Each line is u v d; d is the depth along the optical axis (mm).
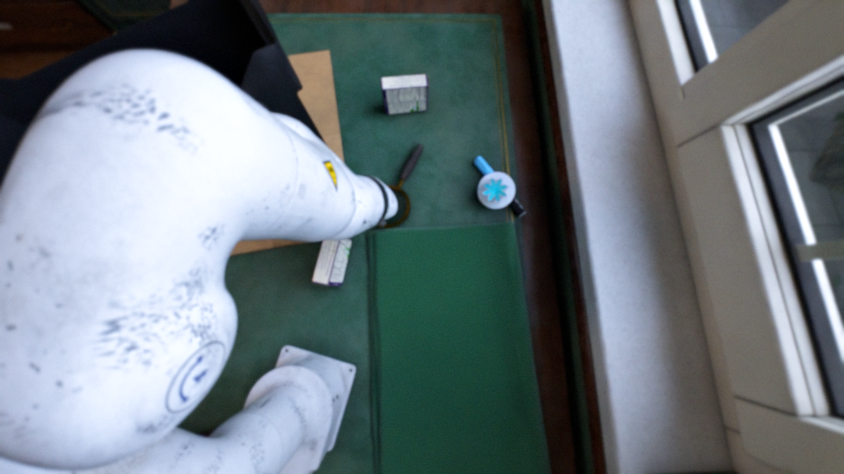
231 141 103
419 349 459
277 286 485
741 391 307
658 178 422
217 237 109
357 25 616
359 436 434
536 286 491
